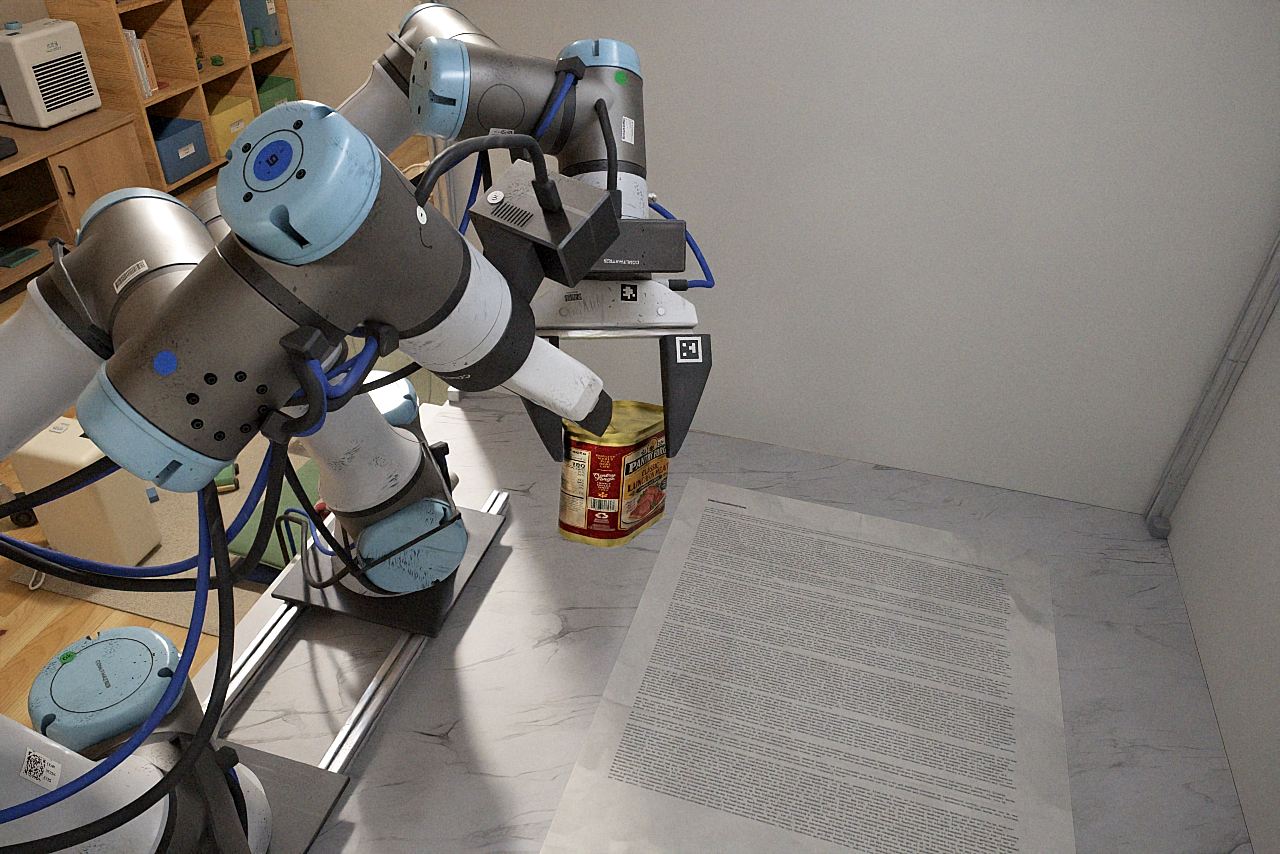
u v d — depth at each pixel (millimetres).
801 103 942
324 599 921
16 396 427
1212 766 826
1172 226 911
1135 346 990
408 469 737
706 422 1204
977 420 1093
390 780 790
